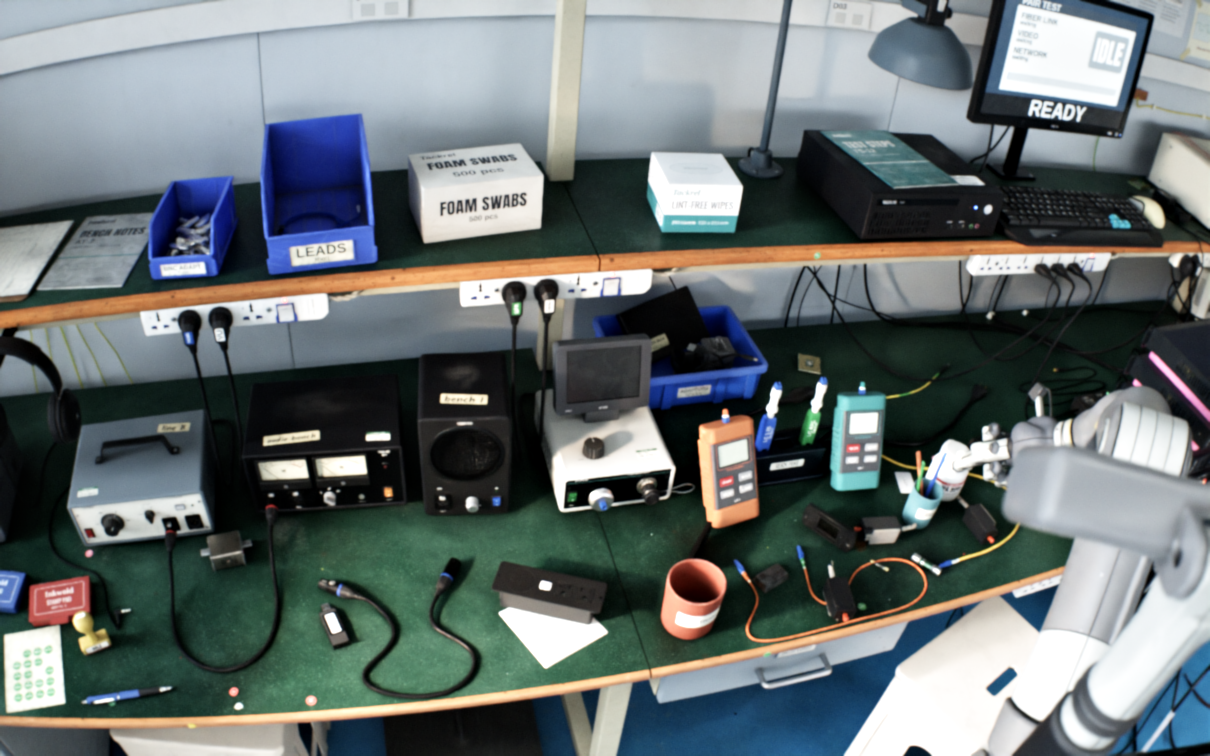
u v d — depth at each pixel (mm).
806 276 1787
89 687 994
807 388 1607
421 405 1215
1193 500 356
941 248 1335
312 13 1213
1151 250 1471
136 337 1495
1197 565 330
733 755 1748
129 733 1195
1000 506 1411
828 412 1584
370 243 1139
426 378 1260
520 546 1288
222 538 1202
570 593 1176
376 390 1338
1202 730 1726
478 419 1204
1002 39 1335
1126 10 1336
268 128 1210
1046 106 1444
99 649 1043
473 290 1185
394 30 1283
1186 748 497
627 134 1496
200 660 1064
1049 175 1658
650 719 1814
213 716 999
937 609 1233
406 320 1627
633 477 1326
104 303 1048
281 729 1256
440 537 1288
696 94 1476
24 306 1030
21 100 1158
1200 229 1574
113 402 1451
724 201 1260
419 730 1588
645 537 1320
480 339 1695
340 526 1286
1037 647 760
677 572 1183
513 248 1211
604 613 1202
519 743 1587
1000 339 1828
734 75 1468
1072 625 725
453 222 1203
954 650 1464
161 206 1115
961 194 1299
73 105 1196
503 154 1256
